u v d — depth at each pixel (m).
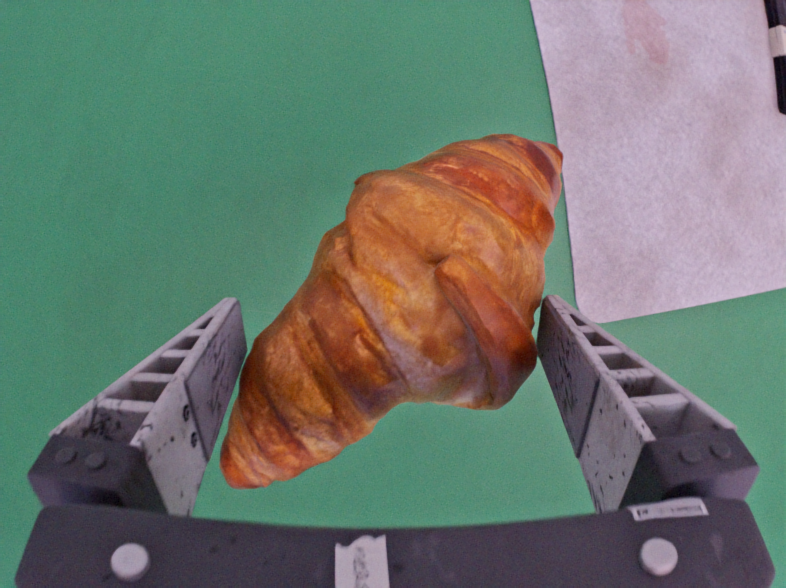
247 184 0.366
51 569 0.051
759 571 0.051
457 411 0.398
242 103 0.355
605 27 0.340
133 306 0.383
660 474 0.078
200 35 0.344
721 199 0.364
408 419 0.399
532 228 0.147
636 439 0.088
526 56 0.349
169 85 0.351
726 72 0.343
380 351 0.132
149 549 0.057
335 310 0.134
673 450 0.081
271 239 0.374
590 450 0.112
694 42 0.339
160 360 0.116
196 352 0.118
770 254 0.372
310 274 0.152
